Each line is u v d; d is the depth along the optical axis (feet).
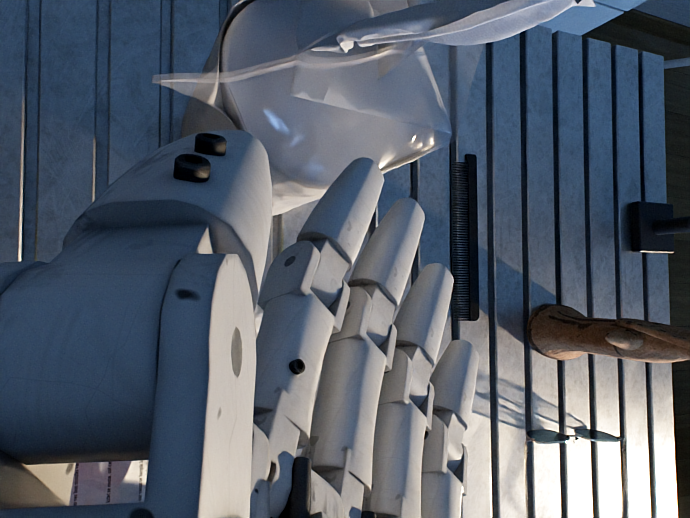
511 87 1.889
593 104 2.051
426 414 0.429
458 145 1.785
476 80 1.827
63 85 1.309
